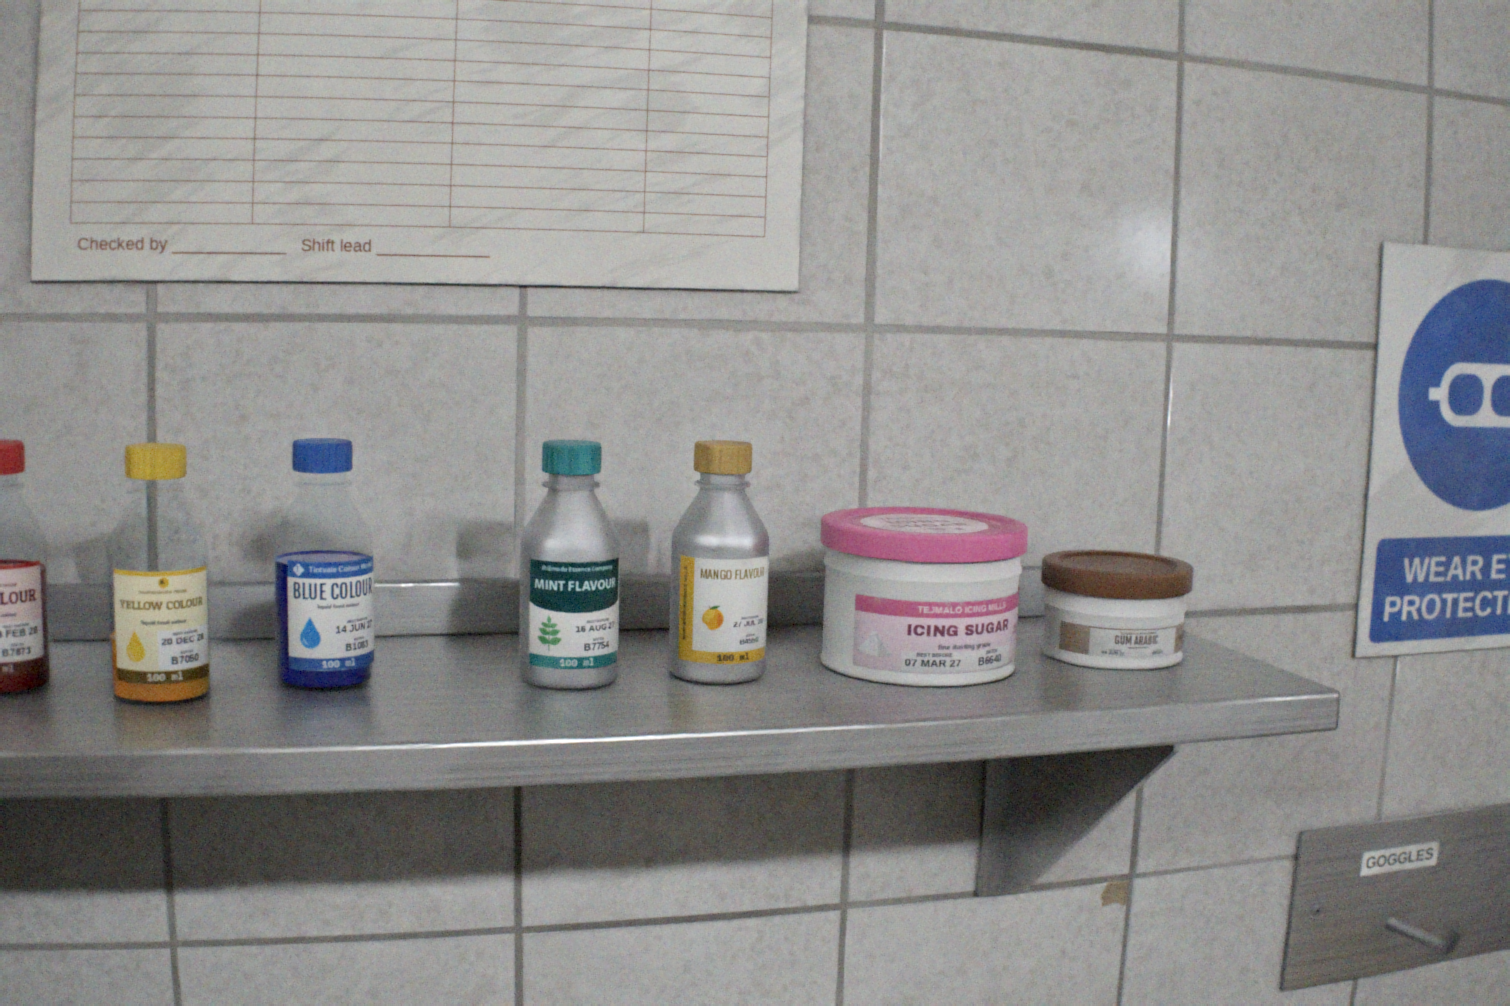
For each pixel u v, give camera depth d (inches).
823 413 38.21
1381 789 44.58
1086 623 34.69
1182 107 39.95
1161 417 40.82
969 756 30.68
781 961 39.74
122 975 35.05
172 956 35.40
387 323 35.10
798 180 37.14
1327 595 43.04
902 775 40.01
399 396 35.33
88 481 33.58
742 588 32.12
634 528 37.25
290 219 34.01
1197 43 39.82
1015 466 39.81
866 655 33.02
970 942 41.21
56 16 31.95
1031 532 40.17
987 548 32.54
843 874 39.96
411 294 35.12
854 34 37.23
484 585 35.89
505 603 36.08
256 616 34.51
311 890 36.11
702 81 36.20
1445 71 42.17
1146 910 42.67
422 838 36.72
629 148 35.93
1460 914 45.90
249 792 26.87
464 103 34.75
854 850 39.90
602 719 29.58
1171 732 31.93
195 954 35.50
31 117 32.23
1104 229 39.70
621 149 35.88
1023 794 39.94
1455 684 44.84
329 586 30.16
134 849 34.82
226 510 34.54
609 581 31.53
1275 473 42.05
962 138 38.33
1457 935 42.10
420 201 34.76
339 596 30.27
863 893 40.13
